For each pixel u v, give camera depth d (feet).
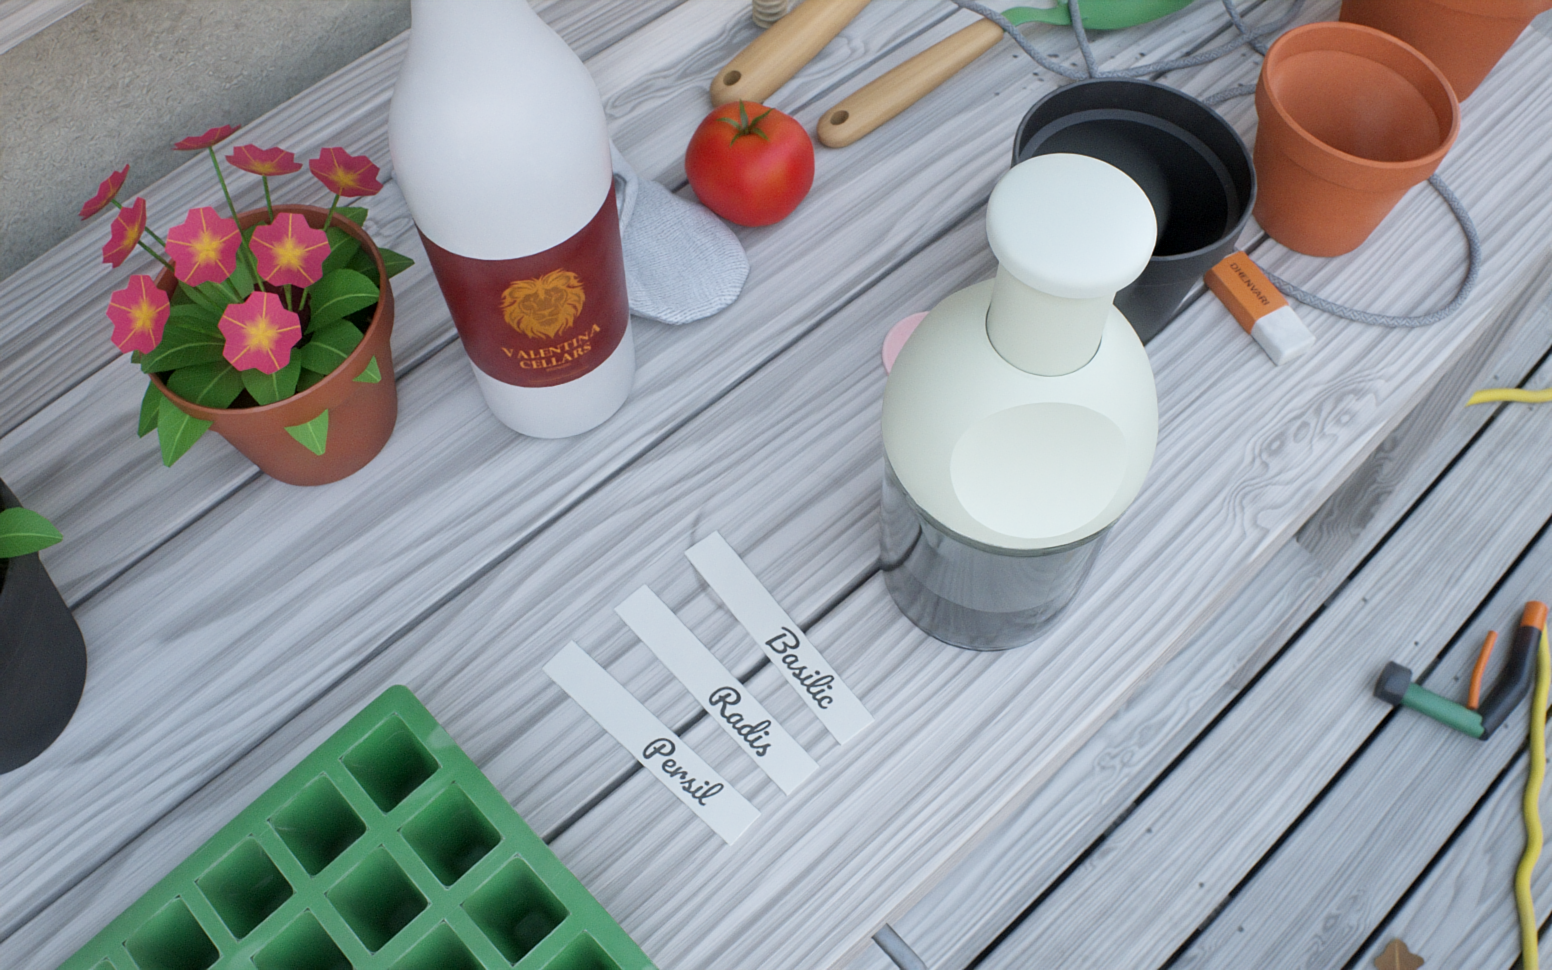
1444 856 4.353
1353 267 2.130
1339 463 1.941
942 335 1.440
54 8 1.667
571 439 1.986
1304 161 1.934
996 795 1.702
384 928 1.612
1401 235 2.165
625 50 2.410
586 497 1.966
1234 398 2.002
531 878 1.550
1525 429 5.218
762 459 1.963
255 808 1.540
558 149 1.501
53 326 1.957
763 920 1.628
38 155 2.071
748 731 1.748
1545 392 5.248
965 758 1.728
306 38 2.309
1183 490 1.923
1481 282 2.113
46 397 2.038
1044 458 1.431
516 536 1.908
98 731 1.761
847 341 2.067
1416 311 2.083
